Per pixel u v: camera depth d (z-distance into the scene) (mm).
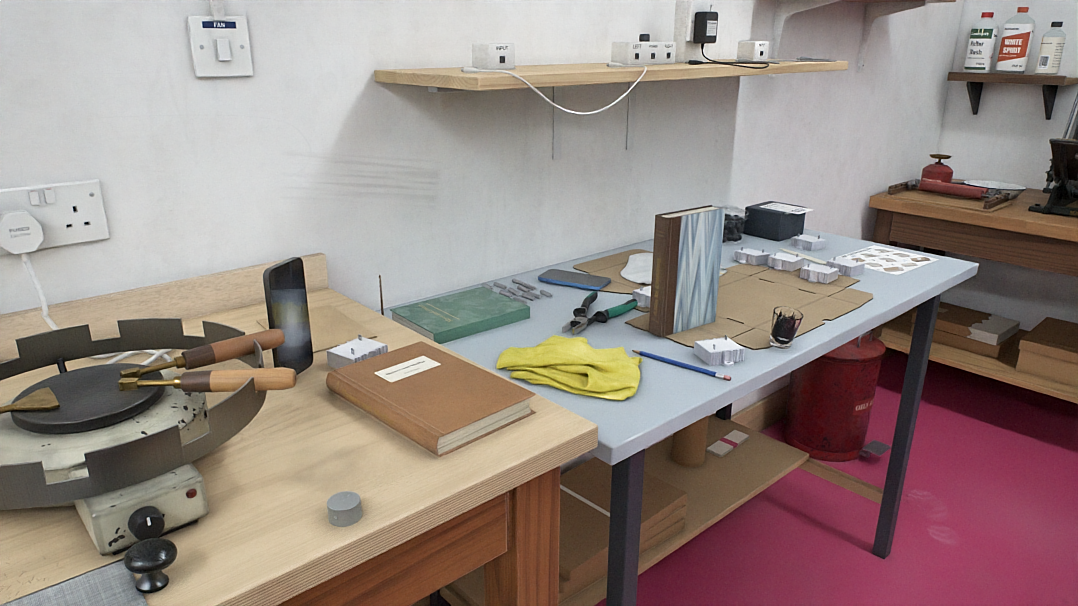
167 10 1070
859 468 2379
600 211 1787
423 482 740
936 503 2202
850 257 1779
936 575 1908
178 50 1093
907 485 2290
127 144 1080
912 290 1551
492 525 824
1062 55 2660
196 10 1095
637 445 992
